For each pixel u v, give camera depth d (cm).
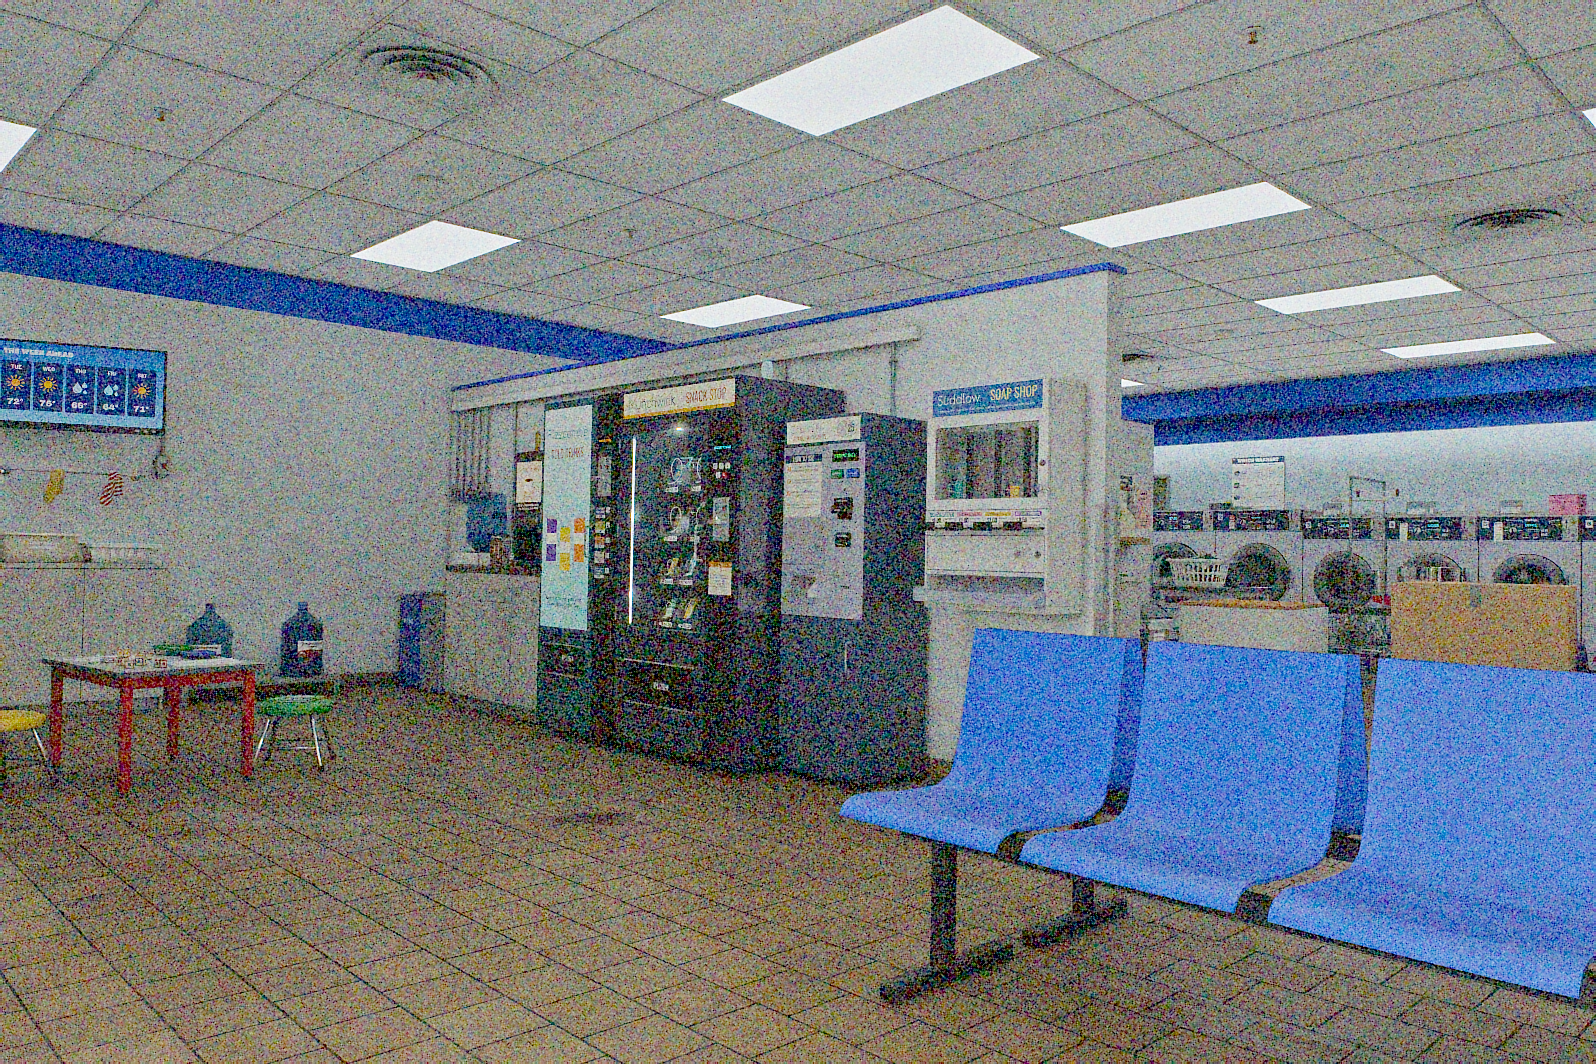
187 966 274.0
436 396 857.2
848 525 497.5
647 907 326.3
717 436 526.0
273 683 743.1
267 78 451.6
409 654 820.3
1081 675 279.9
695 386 538.7
